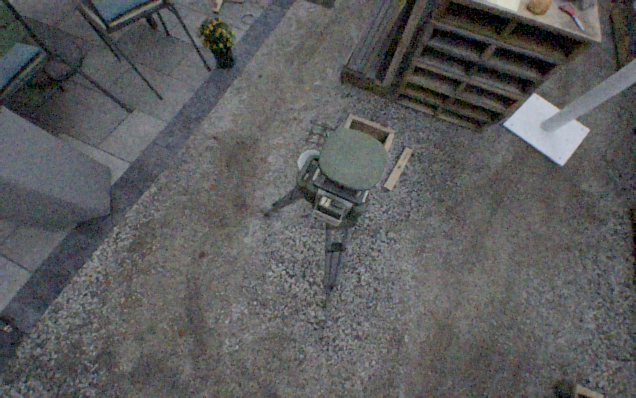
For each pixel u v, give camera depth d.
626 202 1.689
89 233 1.395
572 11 1.178
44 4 2.092
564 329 1.350
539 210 1.621
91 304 1.265
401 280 1.394
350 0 2.378
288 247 1.430
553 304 1.398
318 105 1.865
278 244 1.432
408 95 1.803
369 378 1.207
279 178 1.598
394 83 2.002
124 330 1.227
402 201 1.593
